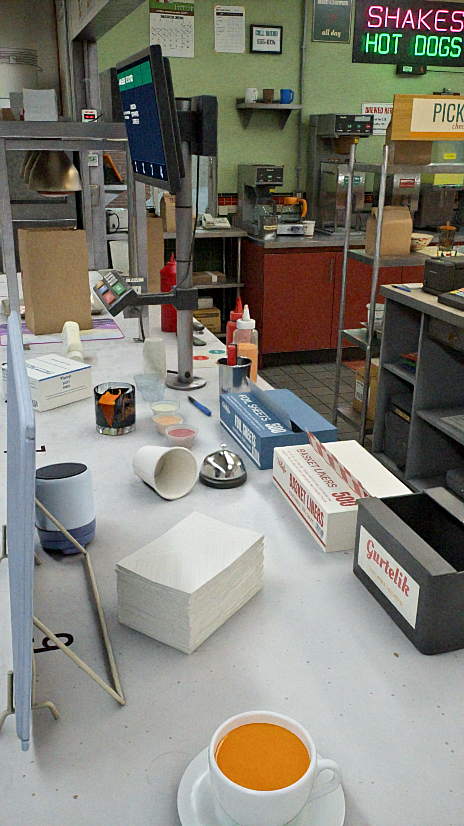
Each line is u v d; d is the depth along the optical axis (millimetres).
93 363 1965
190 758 724
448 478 3193
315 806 659
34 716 774
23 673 667
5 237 1963
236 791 605
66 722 766
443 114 3164
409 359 3301
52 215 4320
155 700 797
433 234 5346
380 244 3280
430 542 1063
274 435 1334
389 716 780
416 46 5397
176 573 880
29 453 596
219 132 5227
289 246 4890
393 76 5463
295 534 1132
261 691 812
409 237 3433
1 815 663
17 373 721
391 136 3129
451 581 838
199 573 879
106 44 4825
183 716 776
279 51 5140
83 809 669
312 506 1119
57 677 829
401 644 890
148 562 900
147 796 682
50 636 730
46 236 2145
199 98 1546
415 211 5629
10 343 838
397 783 700
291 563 1055
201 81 5076
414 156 3305
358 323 5256
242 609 951
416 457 3251
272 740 667
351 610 952
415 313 3362
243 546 938
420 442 3229
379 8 5260
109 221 4867
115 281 1673
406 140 3156
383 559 937
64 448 1431
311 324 5148
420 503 1032
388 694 810
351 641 894
